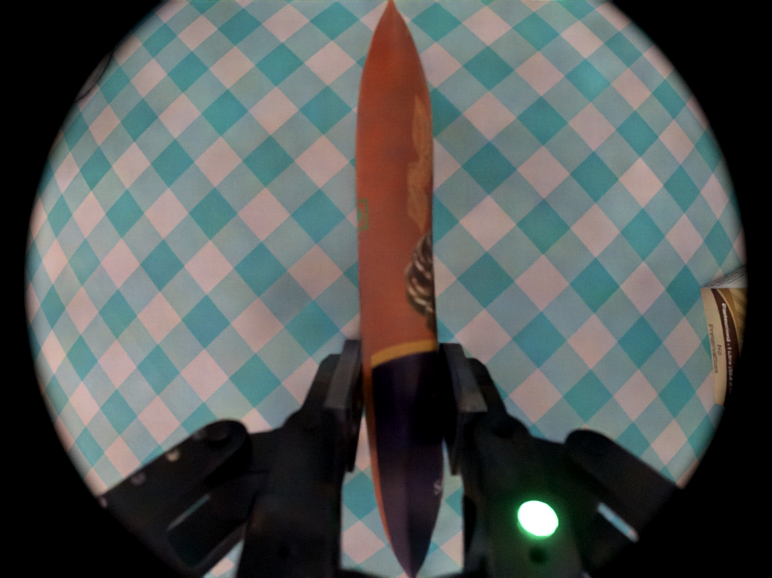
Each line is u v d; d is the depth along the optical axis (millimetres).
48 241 165
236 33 164
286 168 160
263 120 162
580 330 154
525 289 155
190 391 159
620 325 153
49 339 163
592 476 53
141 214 163
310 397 83
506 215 156
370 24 161
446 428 90
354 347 101
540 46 158
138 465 159
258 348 159
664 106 155
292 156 161
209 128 163
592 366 153
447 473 154
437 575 152
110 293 162
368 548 154
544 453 65
